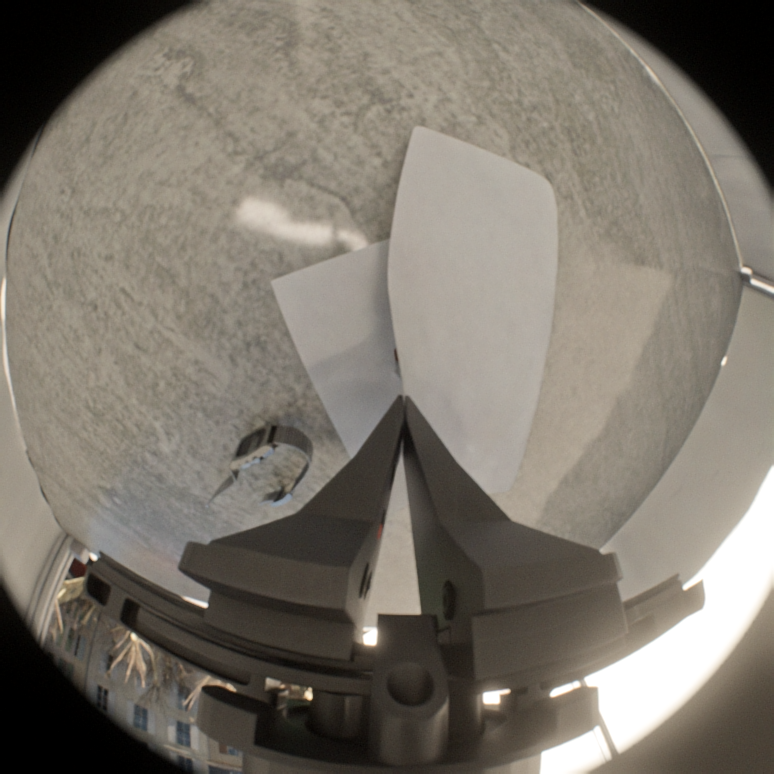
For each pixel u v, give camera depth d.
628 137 0.120
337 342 0.126
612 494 0.343
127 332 0.139
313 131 0.113
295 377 0.177
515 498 0.276
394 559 0.288
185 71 0.064
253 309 0.153
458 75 0.101
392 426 0.085
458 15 0.068
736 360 0.266
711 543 0.225
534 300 0.139
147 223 0.113
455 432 0.151
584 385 0.224
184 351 0.154
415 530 0.079
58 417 0.144
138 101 0.063
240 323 0.155
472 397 0.146
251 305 0.152
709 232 0.169
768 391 0.174
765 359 0.185
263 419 0.185
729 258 0.193
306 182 0.127
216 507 0.215
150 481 0.192
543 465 0.260
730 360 0.282
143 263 0.124
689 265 0.187
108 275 0.118
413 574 0.313
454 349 0.129
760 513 0.132
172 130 0.088
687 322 0.223
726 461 0.256
